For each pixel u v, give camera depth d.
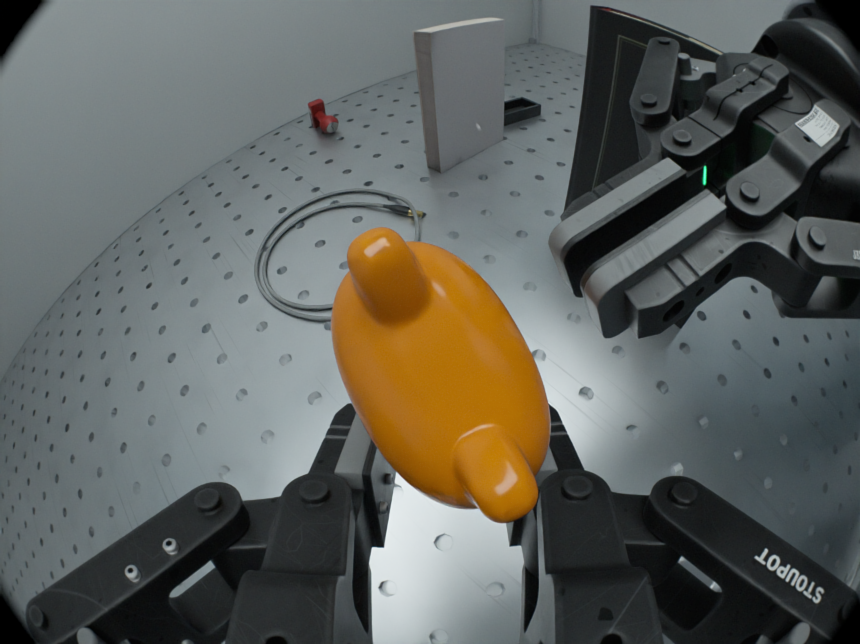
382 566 0.217
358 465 0.064
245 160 0.544
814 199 0.052
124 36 0.265
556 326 0.314
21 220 0.285
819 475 0.187
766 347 0.277
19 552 0.154
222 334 0.338
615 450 0.249
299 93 0.585
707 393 0.262
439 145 0.417
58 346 0.356
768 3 0.249
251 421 0.284
